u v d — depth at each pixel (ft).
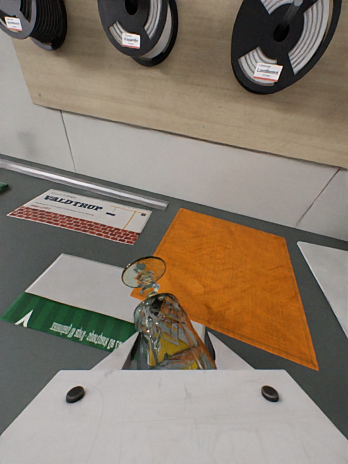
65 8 1.295
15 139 2.268
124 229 1.582
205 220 1.849
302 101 1.288
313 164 1.575
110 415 0.196
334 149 1.409
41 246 1.323
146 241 1.506
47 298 1.034
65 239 1.406
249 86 1.158
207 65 1.305
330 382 0.902
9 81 1.837
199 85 1.387
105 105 1.659
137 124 1.688
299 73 1.071
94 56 1.452
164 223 1.727
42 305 1.000
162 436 0.175
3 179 1.957
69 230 1.488
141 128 1.776
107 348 0.887
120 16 1.051
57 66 1.567
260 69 1.103
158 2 0.990
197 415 0.196
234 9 1.113
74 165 2.284
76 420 0.190
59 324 0.939
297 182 1.700
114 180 2.250
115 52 1.400
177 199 2.113
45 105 1.811
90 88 1.605
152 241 1.515
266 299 1.221
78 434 0.176
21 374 0.777
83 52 1.455
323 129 1.352
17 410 0.697
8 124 2.158
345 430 0.774
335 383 0.901
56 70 1.589
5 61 1.729
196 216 1.885
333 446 0.166
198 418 0.193
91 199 1.876
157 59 1.310
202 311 1.094
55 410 0.202
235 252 1.539
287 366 0.932
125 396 0.221
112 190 1.994
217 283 1.269
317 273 1.456
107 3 1.035
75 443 0.168
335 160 1.451
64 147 2.148
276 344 1.005
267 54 1.063
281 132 1.432
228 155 1.715
